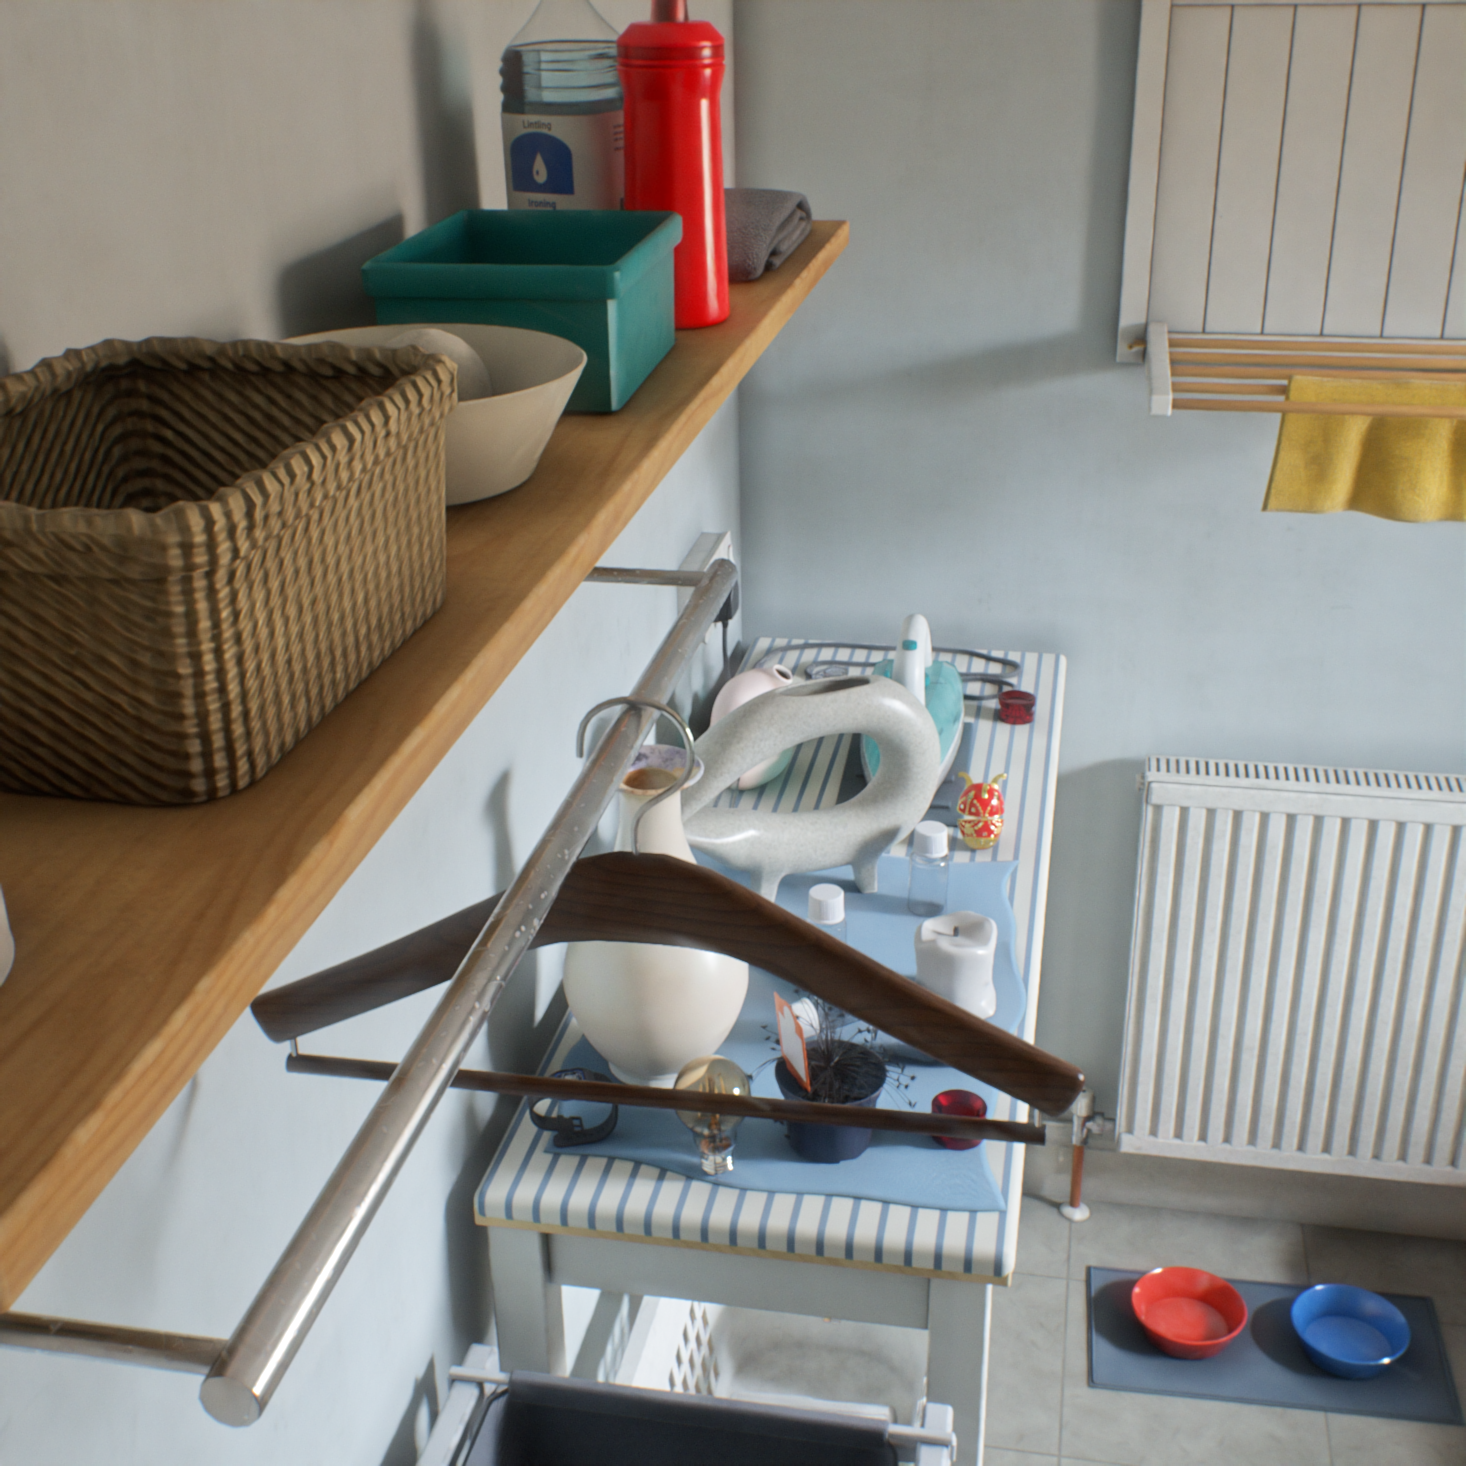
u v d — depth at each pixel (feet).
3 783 2.047
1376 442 6.471
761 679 6.694
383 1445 4.420
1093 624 8.018
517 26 4.701
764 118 7.417
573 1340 6.171
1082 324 7.507
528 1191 4.737
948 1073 5.172
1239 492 7.663
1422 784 7.825
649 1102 3.177
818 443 7.923
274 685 2.070
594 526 2.911
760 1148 4.868
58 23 2.675
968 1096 4.922
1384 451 6.463
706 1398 4.482
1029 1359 8.191
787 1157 4.839
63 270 2.730
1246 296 7.318
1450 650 7.764
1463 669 7.786
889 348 7.698
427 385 2.356
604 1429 4.585
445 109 4.237
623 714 2.857
